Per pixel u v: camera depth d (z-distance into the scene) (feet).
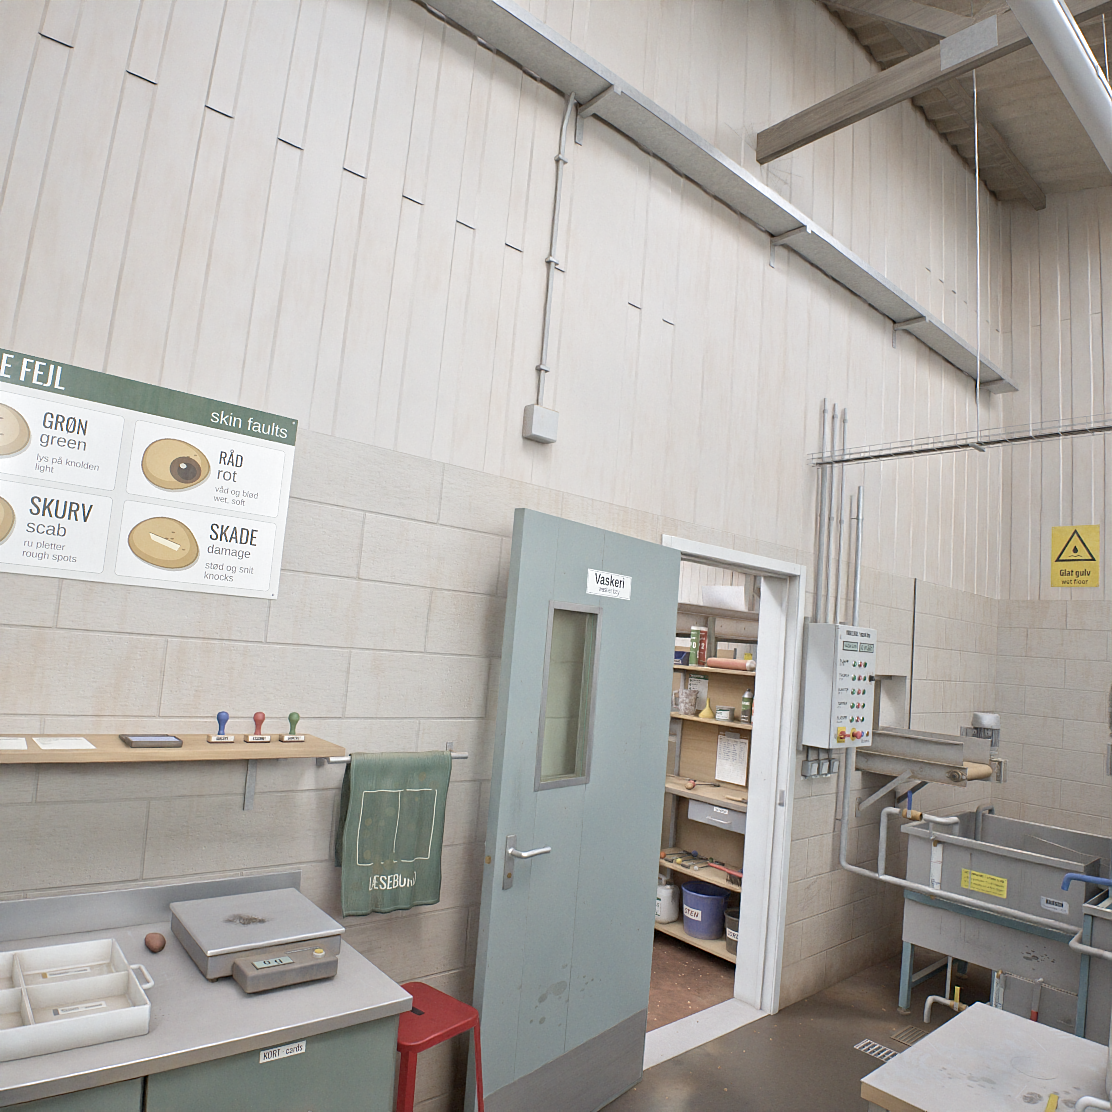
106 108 5.917
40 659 5.590
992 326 18.013
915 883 11.625
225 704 6.473
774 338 11.908
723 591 22.459
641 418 9.894
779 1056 10.232
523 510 7.721
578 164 9.285
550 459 8.892
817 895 12.389
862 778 13.387
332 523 7.146
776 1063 10.041
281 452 6.833
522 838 7.676
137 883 5.971
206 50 6.431
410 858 7.177
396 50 7.664
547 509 8.840
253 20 6.700
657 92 10.282
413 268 7.786
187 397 6.316
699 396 10.704
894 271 14.691
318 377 7.107
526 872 7.721
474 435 8.207
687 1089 9.295
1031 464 17.529
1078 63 7.048
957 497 16.306
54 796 5.618
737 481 11.184
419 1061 7.572
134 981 4.640
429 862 7.332
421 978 7.621
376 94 7.528
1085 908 9.303
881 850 12.065
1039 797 16.491
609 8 9.719
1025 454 17.636
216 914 5.682
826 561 12.727
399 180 7.670
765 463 11.653
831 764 12.435
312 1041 4.782
